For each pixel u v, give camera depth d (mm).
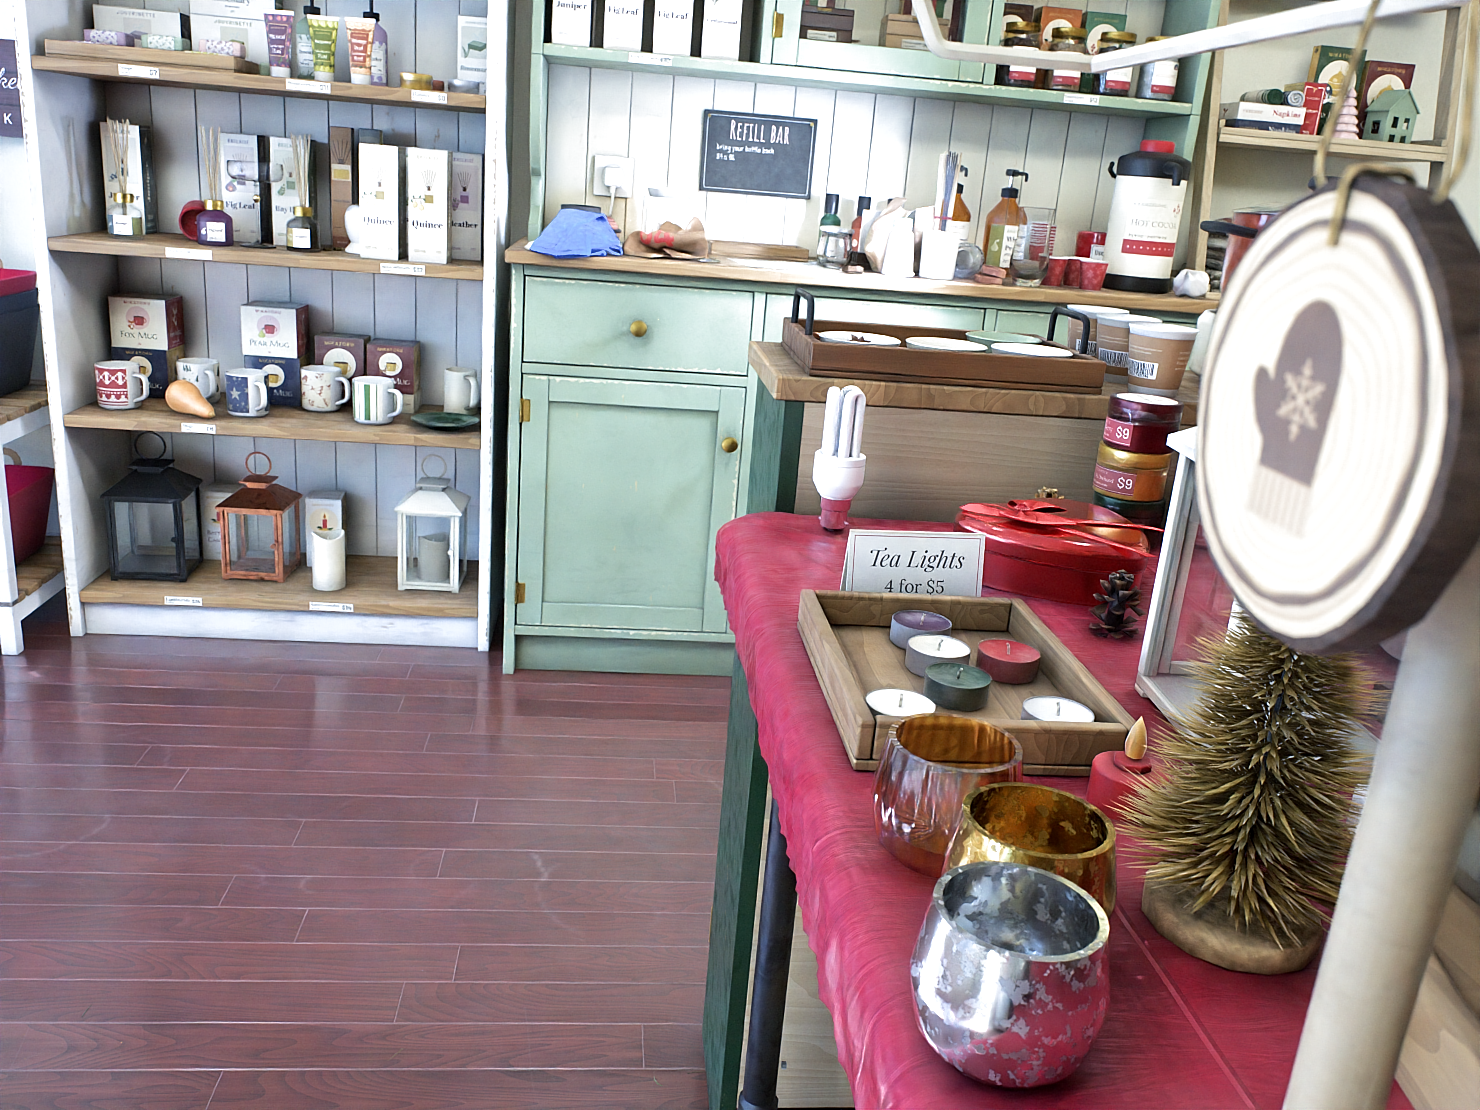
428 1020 1495
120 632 2548
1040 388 1089
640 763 2184
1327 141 172
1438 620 178
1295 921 443
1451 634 177
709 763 2205
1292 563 168
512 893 1767
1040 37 2567
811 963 1251
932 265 2360
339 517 2728
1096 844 477
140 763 2041
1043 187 2750
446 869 1812
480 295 2705
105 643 2501
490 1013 1516
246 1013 1481
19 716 2167
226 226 2385
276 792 1986
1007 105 2673
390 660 2533
